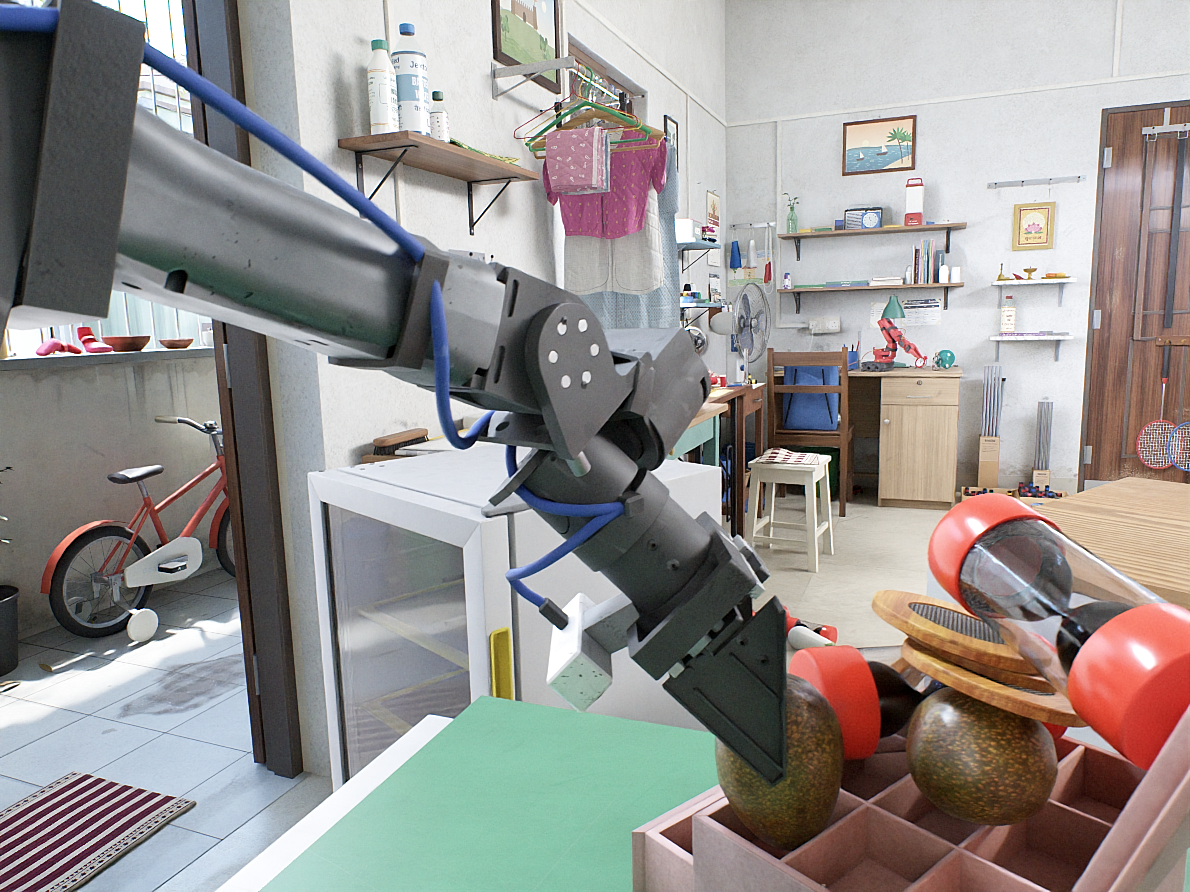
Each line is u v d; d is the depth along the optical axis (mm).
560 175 2460
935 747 436
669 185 2736
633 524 420
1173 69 4216
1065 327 4574
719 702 424
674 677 411
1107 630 374
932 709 449
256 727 2042
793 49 4898
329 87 1834
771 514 3816
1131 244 4399
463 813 652
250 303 288
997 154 4574
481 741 762
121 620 3008
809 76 4886
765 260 5126
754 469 3563
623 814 645
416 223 2155
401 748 759
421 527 1076
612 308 2880
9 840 1777
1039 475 4638
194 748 2161
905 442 4465
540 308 377
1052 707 418
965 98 4582
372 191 1984
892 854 469
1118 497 1308
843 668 510
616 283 2781
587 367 389
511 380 367
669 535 427
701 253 4711
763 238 5130
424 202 2184
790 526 3792
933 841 448
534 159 2759
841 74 4818
